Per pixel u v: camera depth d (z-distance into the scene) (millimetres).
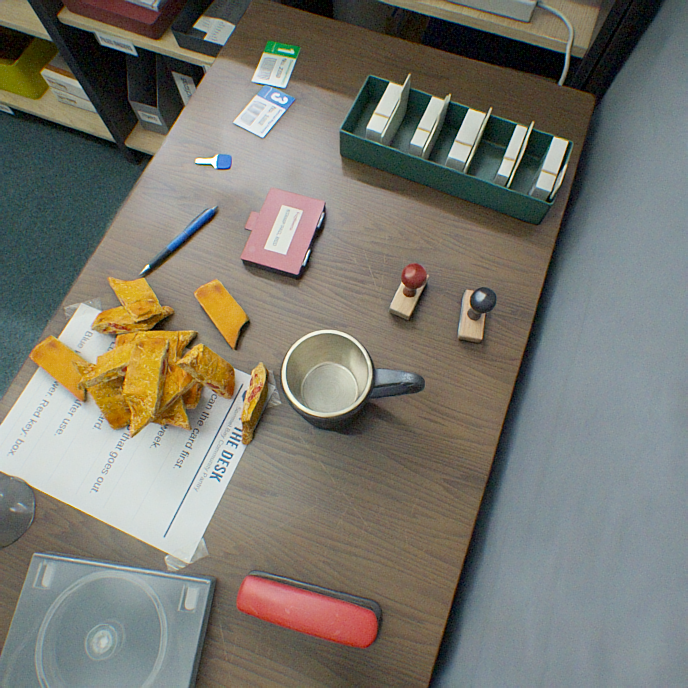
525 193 680
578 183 766
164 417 535
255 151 707
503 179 632
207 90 743
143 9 1138
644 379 344
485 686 420
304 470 562
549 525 411
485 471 562
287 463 565
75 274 1474
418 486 557
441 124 693
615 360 402
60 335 614
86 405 586
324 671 498
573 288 589
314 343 525
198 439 573
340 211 675
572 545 359
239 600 481
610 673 265
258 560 531
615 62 823
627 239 474
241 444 571
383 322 621
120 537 538
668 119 483
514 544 474
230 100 737
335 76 753
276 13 796
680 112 459
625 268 452
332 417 484
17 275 1472
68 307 627
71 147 1625
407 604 518
